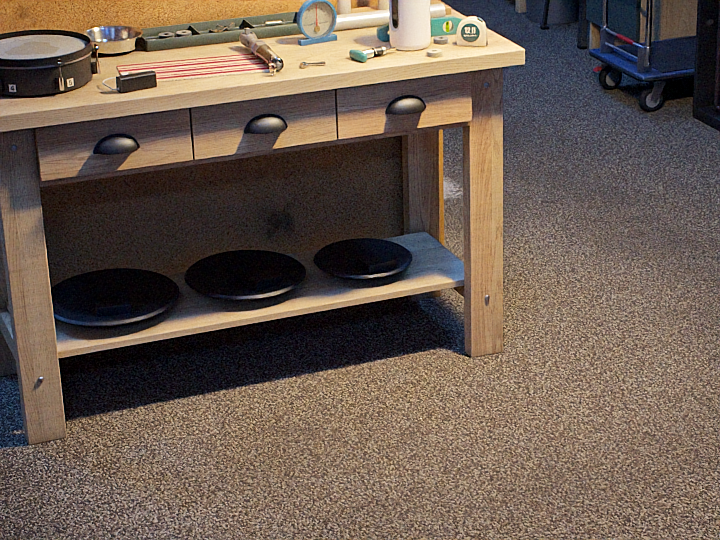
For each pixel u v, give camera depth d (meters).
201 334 4.692
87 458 4.062
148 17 4.360
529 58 7.159
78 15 4.286
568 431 4.176
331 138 4.139
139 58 4.179
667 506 3.851
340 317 4.791
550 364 4.514
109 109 3.867
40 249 3.959
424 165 4.749
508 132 6.272
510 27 7.613
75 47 3.980
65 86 3.912
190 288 4.459
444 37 4.296
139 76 3.924
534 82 6.845
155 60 4.163
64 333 4.210
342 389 4.386
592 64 7.075
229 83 3.985
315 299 4.392
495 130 4.335
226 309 4.337
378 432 4.175
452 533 3.750
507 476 3.977
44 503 3.874
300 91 4.039
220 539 3.732
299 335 4.684
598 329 4.712
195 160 4.038
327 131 4.128
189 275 4.420
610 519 3.801
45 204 4.423
